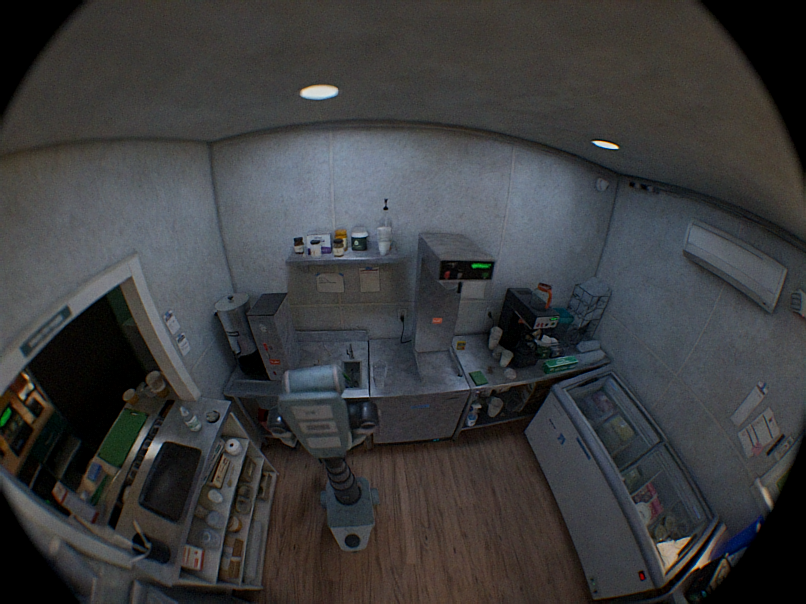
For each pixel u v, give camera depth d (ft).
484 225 5.279
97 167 1.292
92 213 1.413
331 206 4.809
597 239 5.609
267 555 3.254
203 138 3.268
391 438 5.773
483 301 6.309
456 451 6.203
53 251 0.895
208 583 1.362
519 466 5.529
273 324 4.259
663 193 3.277
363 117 3.782
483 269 3.718
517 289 5.777
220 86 1.505
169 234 3.066
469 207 5.049
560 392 5.008
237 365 5.342
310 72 1.709
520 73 1.457
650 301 4.160
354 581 3.036
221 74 1.274
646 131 1.462
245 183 4.320
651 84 0.662
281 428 2.861
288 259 4.631
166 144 2.494
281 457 5.780
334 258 4.648
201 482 2.358
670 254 3.418
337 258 4.648
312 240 4.600
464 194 4.897
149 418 3.228
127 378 5.644
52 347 2.425
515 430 6.656
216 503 2.801
